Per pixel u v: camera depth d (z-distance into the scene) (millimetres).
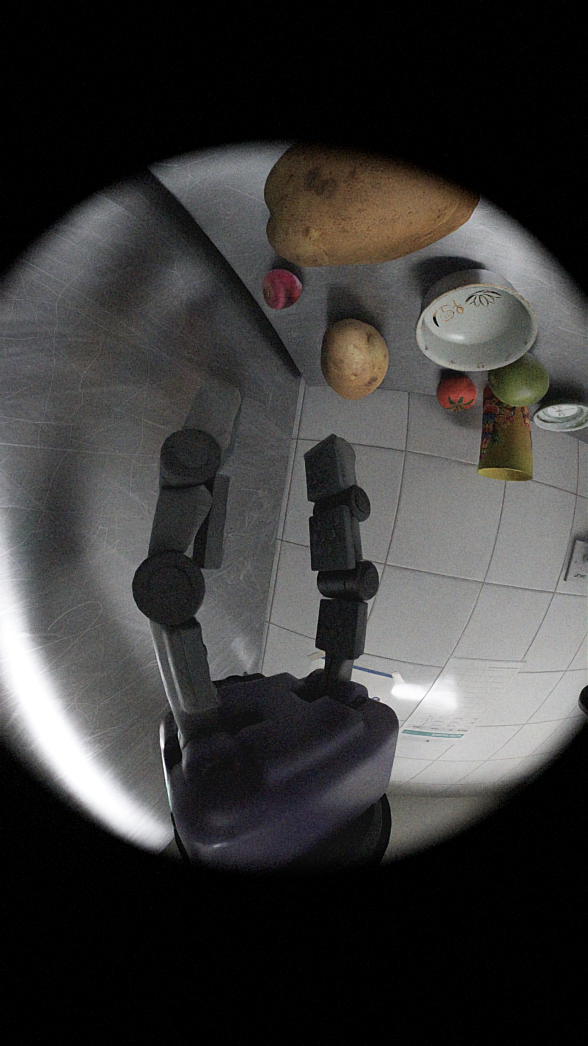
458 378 175
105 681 88
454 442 266
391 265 82
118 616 106
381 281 101
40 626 55
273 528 343
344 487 64
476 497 256
